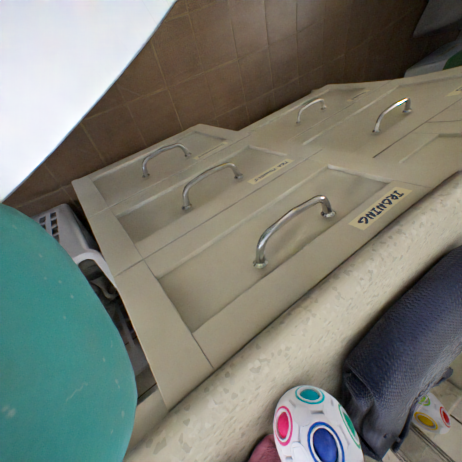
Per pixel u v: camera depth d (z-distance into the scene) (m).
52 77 0.216
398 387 0.280
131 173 0.729
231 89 1.025
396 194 0.363
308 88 1.238
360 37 1.291
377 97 0.897
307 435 0.211
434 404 0.537
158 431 0.197
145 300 0.331
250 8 0.950
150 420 0.245
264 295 0.290
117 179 0.720
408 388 0.294
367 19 1.272
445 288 0.314
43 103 0.218
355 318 0.283
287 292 0.286
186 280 0.351
